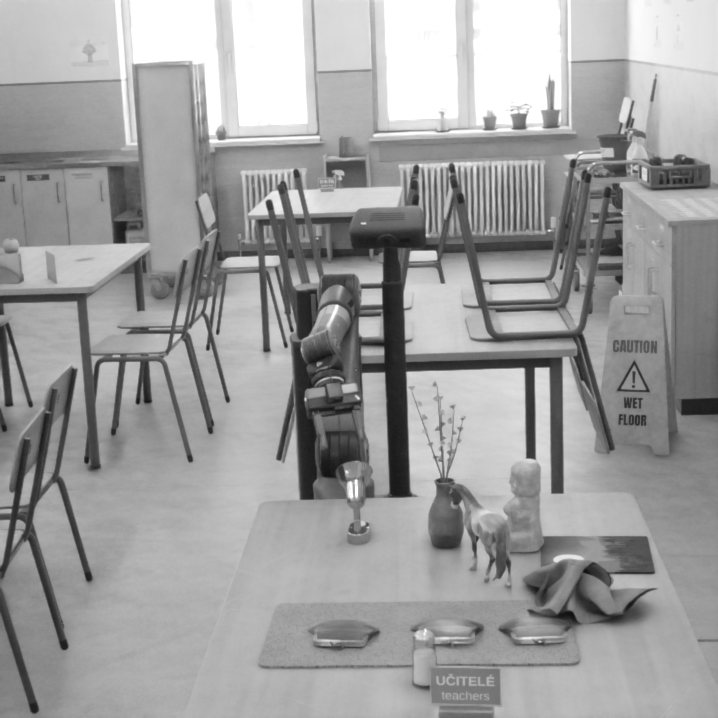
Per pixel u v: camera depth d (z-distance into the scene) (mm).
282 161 11174
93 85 11111
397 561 2761
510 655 2318
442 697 2116
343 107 11062
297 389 3538
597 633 2398
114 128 11176
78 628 4324
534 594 2573
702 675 2229
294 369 3537
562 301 4792
